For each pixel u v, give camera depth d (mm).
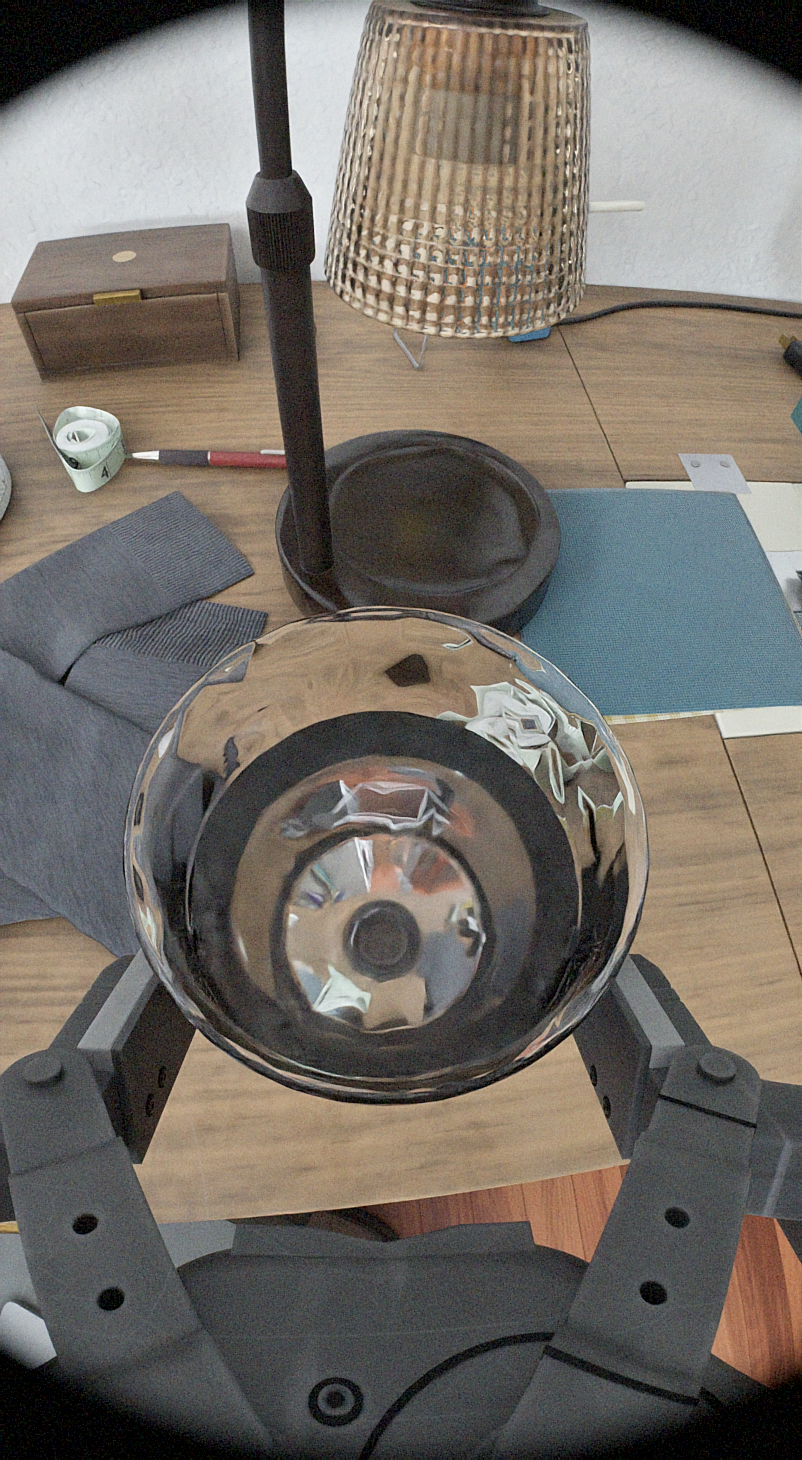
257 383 428
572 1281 57
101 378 424
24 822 267
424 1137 229
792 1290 767
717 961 266
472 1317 53
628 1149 95
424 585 318
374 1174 222
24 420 400
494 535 337
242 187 434
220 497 374
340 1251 61
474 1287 56
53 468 379
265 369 436
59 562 341
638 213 478
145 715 296
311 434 248
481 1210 812
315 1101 233
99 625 313
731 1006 257
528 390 442
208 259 399
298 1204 216
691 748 314
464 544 333
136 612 323
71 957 250
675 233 494
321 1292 55
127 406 410
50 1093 77
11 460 382
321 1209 216
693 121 414
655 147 432
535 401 437
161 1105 102
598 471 406
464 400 432
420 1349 50
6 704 292
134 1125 90
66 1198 57
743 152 434
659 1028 95
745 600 361
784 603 362
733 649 344
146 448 391
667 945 268
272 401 419
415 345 460
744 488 409
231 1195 215
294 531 329
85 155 393
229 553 351
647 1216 58
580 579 360
